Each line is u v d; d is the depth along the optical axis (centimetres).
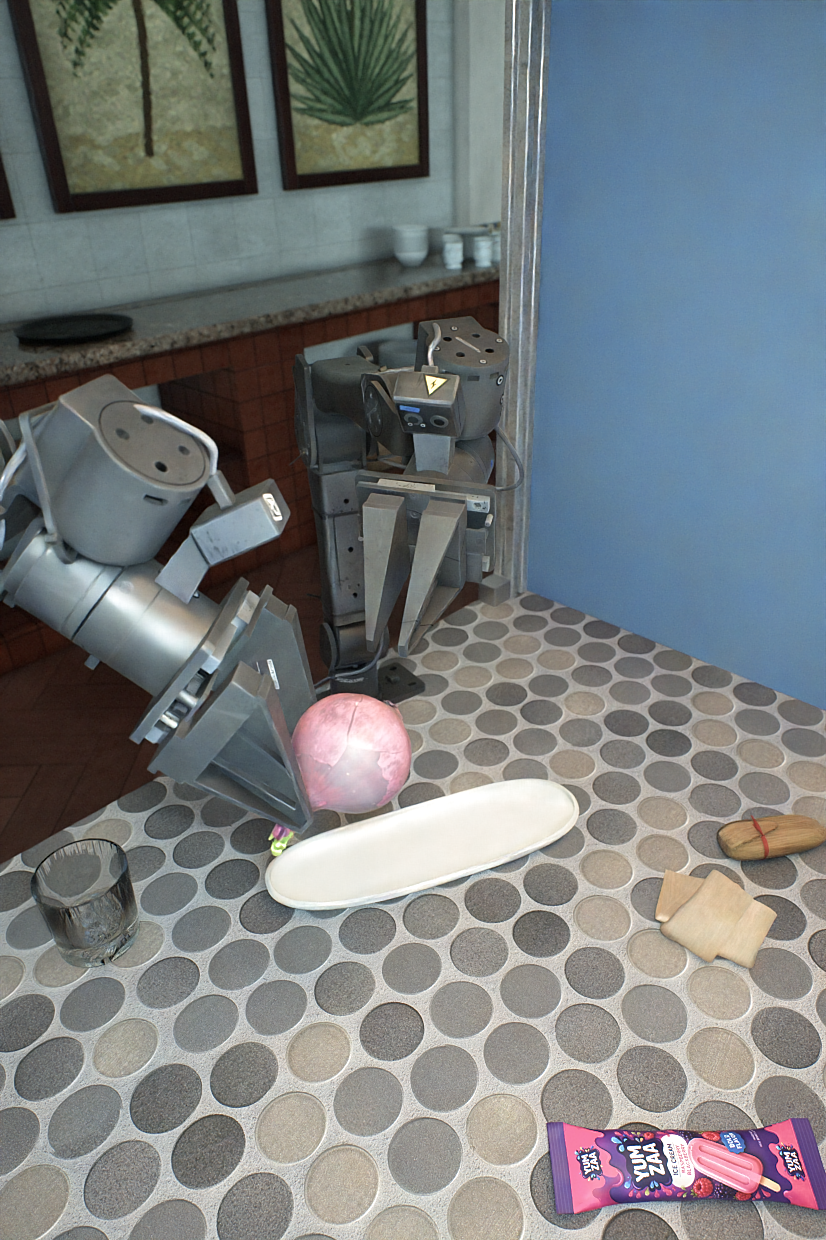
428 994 77.3
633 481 118.6
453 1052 72.5
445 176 396.0
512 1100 68.8
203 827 96.5
